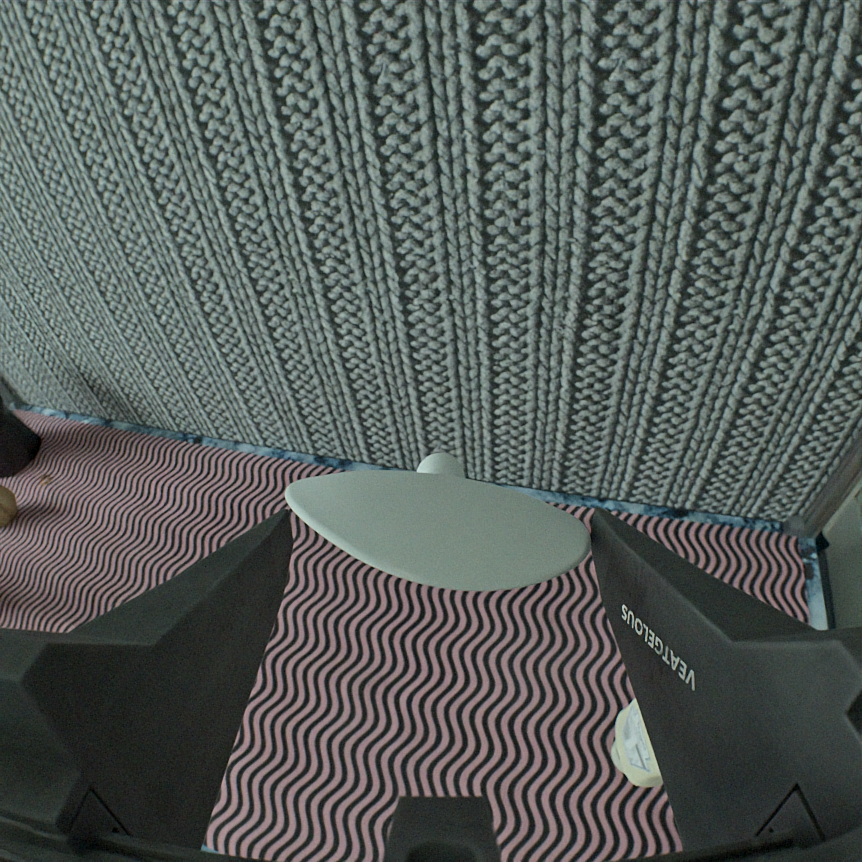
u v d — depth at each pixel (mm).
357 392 589
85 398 782
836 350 380
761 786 58
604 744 425
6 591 590
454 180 379
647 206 351
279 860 378
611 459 557
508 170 362
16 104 400
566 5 267
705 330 410
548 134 334
